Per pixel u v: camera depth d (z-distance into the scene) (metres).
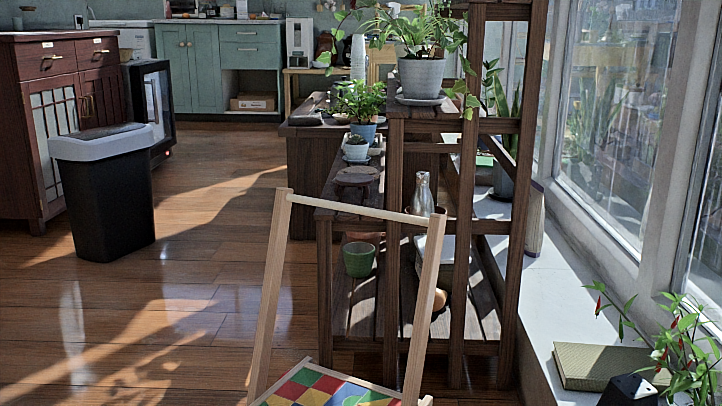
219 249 2.366
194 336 1.724
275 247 1.213
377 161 1.862
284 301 1.940
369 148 1.923
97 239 2.187
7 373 1.540
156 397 1.449
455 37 1.247
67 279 2.088
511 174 1.434
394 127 1.294
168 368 1.568
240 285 2.052
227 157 3.894
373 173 1.661
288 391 1.262
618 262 1.586
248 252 2.338
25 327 1.766
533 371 1.341
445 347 1.481
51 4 3.165
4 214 2.455
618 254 1.615
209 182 3.309
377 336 1.482
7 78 2.279
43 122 2.455
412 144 2.206
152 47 5.023
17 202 2.436
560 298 1.580
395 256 1.387
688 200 1.288
